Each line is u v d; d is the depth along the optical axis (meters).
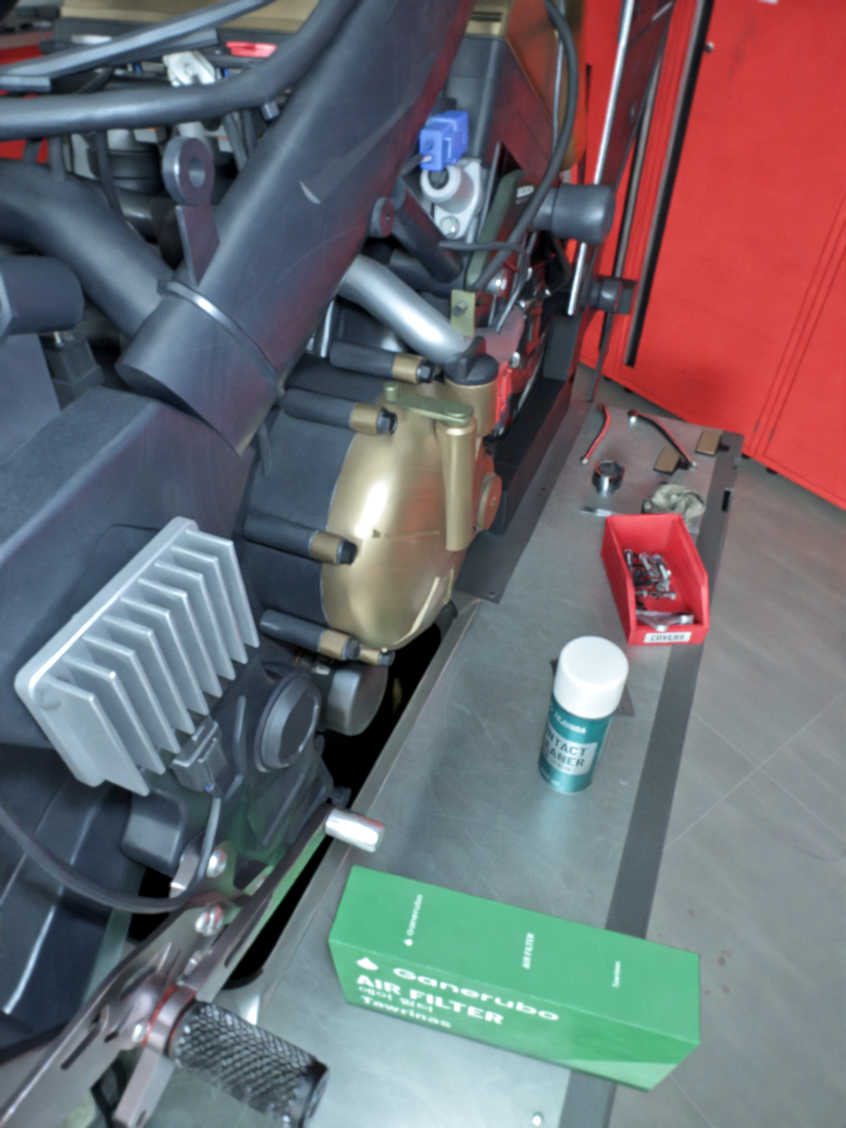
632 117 0.705
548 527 1.127
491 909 0.562
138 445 0.244
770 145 1.877
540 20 0.459
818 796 1.552
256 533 0.370
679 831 1.499
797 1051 1.227
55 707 0.222
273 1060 0.304
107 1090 0.623
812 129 1.782
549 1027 0.559
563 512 1.152
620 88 0.629
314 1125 0.606
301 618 0.420
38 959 0.314
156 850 0.346
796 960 1.326
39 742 0.240
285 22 0.464
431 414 0.377
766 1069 1.210
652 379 2.519
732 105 1.911
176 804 0.336
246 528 0.371
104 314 0.281
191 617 0.250
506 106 0.444
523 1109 0.612
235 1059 0.304
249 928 0.368
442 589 0.454
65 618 0.235
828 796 1.552
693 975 0.529
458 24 0.355
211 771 0.308
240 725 0.368
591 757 0.760
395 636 0.419
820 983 1.299
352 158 0.303
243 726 0.370
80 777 0.253
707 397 2.367
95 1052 0.277
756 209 1.977
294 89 0.297
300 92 0.292
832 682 1.760
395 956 0.539
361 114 0.305
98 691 0.230
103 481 0.234
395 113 0.322
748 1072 1.207
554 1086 0.623
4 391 0.237
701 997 1.285
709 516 1.145
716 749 1.633
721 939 1.352
